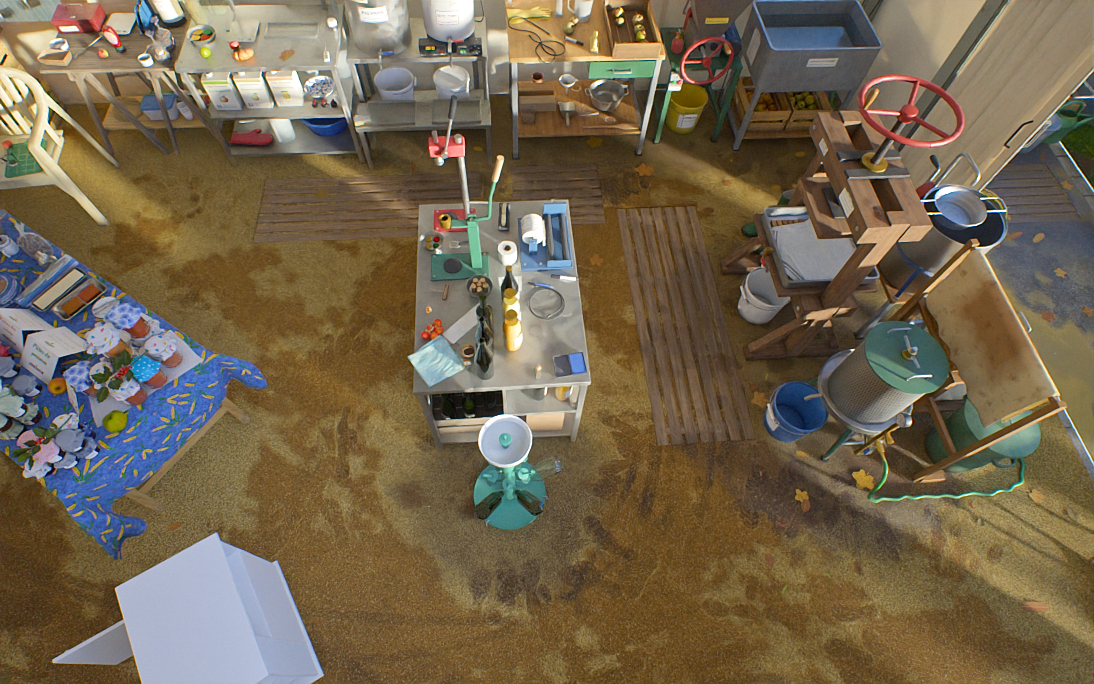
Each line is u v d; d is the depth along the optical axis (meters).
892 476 3.404
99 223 4.029
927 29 3.952
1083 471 3.462
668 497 3.297
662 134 4.692
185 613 2.265
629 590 3.056
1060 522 3.311
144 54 3.718
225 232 4.067
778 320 3.889
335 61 3.722
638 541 3.176
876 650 2.964
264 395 3.500
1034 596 3.116
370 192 4.298
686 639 2.956
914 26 4.073
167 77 3.867
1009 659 2.967
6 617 2.891
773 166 4.567
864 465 3.430
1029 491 3.391
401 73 4.387
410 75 4.345
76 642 2.851
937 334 3.216
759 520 3.254
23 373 2.693
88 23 3.808
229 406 3.284
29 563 3.012
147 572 2.330
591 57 3.797
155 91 3.924
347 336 3.712
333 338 3.701
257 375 3.024
